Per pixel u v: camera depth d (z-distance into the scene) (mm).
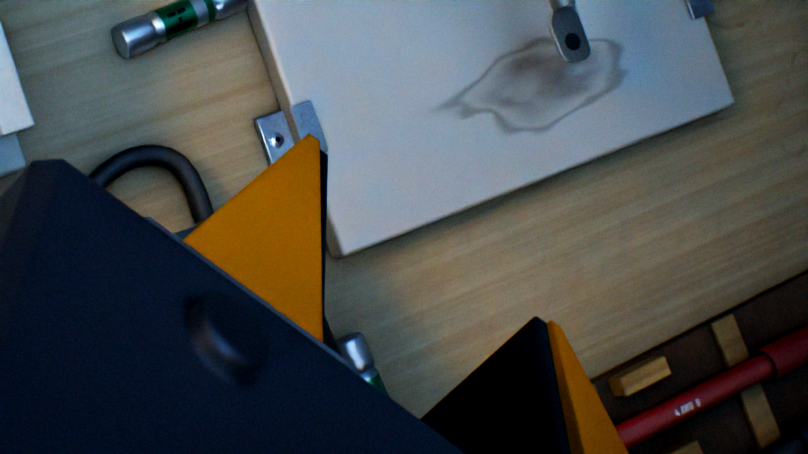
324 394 111
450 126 640
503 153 647
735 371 662
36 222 103
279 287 148
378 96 630
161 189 602
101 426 92
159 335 102
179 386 100
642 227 680
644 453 654
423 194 630
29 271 98
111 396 94
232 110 618
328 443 107
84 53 600
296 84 617
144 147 594
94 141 595
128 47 594
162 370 100
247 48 625
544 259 659
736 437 672
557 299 658
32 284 97
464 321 640
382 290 629
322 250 163
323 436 107
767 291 693
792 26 729
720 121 705
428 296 636
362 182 621
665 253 682
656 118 678
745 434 674
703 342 674
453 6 650
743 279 695
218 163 612
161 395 98
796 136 719
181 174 596
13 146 571
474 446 182
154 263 108
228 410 102
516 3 661
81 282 101
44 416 89
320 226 164
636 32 682
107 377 96
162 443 95
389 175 625
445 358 634
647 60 681
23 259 99
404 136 631
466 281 644
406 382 626
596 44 673
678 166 692
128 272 105
